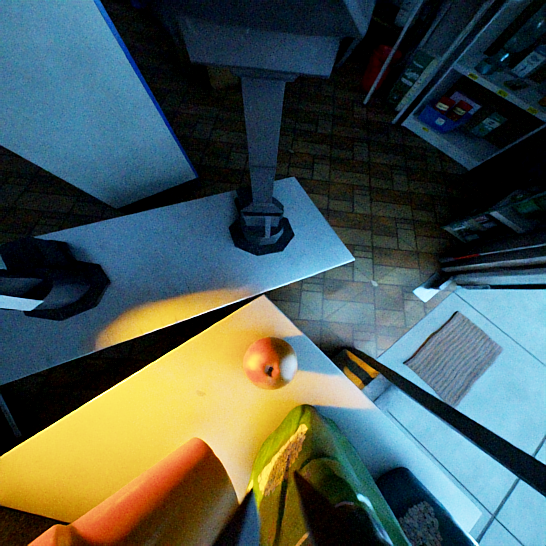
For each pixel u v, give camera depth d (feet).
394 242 3.856
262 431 0.833
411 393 1.818
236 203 1.729
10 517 0.664
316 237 1.723
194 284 1.480
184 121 4.412
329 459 0.581
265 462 0.695
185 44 0.295
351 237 3.798
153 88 4.680
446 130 4.590
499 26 3.365
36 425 2.420
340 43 0.287
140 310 1.381
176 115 4.451
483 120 4.589
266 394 0.880
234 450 0.802
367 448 0.848
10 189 3.447
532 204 2.993
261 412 0.855
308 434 0.680
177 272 1.498
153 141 2.501
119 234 1.556
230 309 3.118
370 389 2.068
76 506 0.705
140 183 2.976
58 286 1.172
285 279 1.564
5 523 0.648
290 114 4.843
